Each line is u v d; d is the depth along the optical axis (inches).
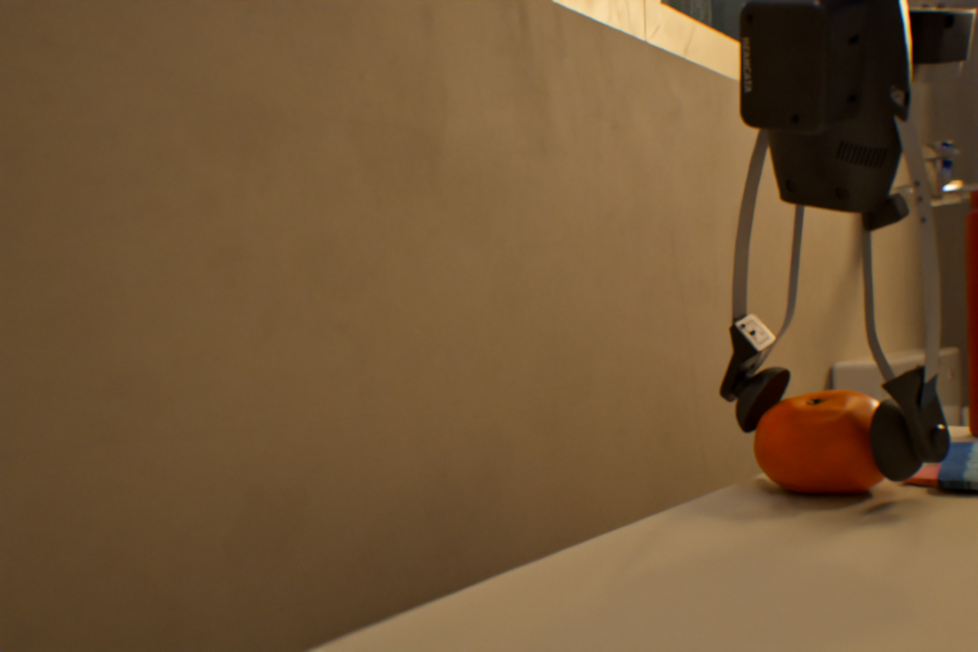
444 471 21.85
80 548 14.96
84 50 15.13
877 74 18.95
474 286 22.82
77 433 14.93
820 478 21.98
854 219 46.19
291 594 18.25
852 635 12.99
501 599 14.98
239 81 17.45
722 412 33.97
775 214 38.20
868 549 17.48
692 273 32.22
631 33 32.14
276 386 18.01
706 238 33.12
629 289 28.79
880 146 19.49
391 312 20.52
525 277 24.50
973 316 31.33
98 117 15.29
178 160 16.41
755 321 23.57
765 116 19.17
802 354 40.41
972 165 66.74
